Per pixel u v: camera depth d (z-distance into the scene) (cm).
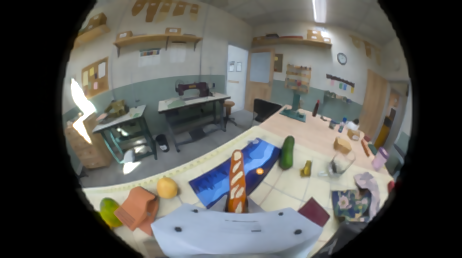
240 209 9.8
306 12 78.1
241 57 290.0
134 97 80.8
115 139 40.5
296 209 8.1
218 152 28.6
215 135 170.1
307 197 10.1
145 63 81.3
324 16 52.9
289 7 87.4
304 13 84.8
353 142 22.2
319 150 28.0
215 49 171.9
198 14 106.7
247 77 275.2
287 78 192.0
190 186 14.9
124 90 61.8
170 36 84.4
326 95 132.9
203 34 136.2
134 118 55.2
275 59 211.5
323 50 114.0
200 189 14.7
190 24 108.7
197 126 193.2
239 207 10.2
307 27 116.7
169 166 83.7
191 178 17.4
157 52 90.7
